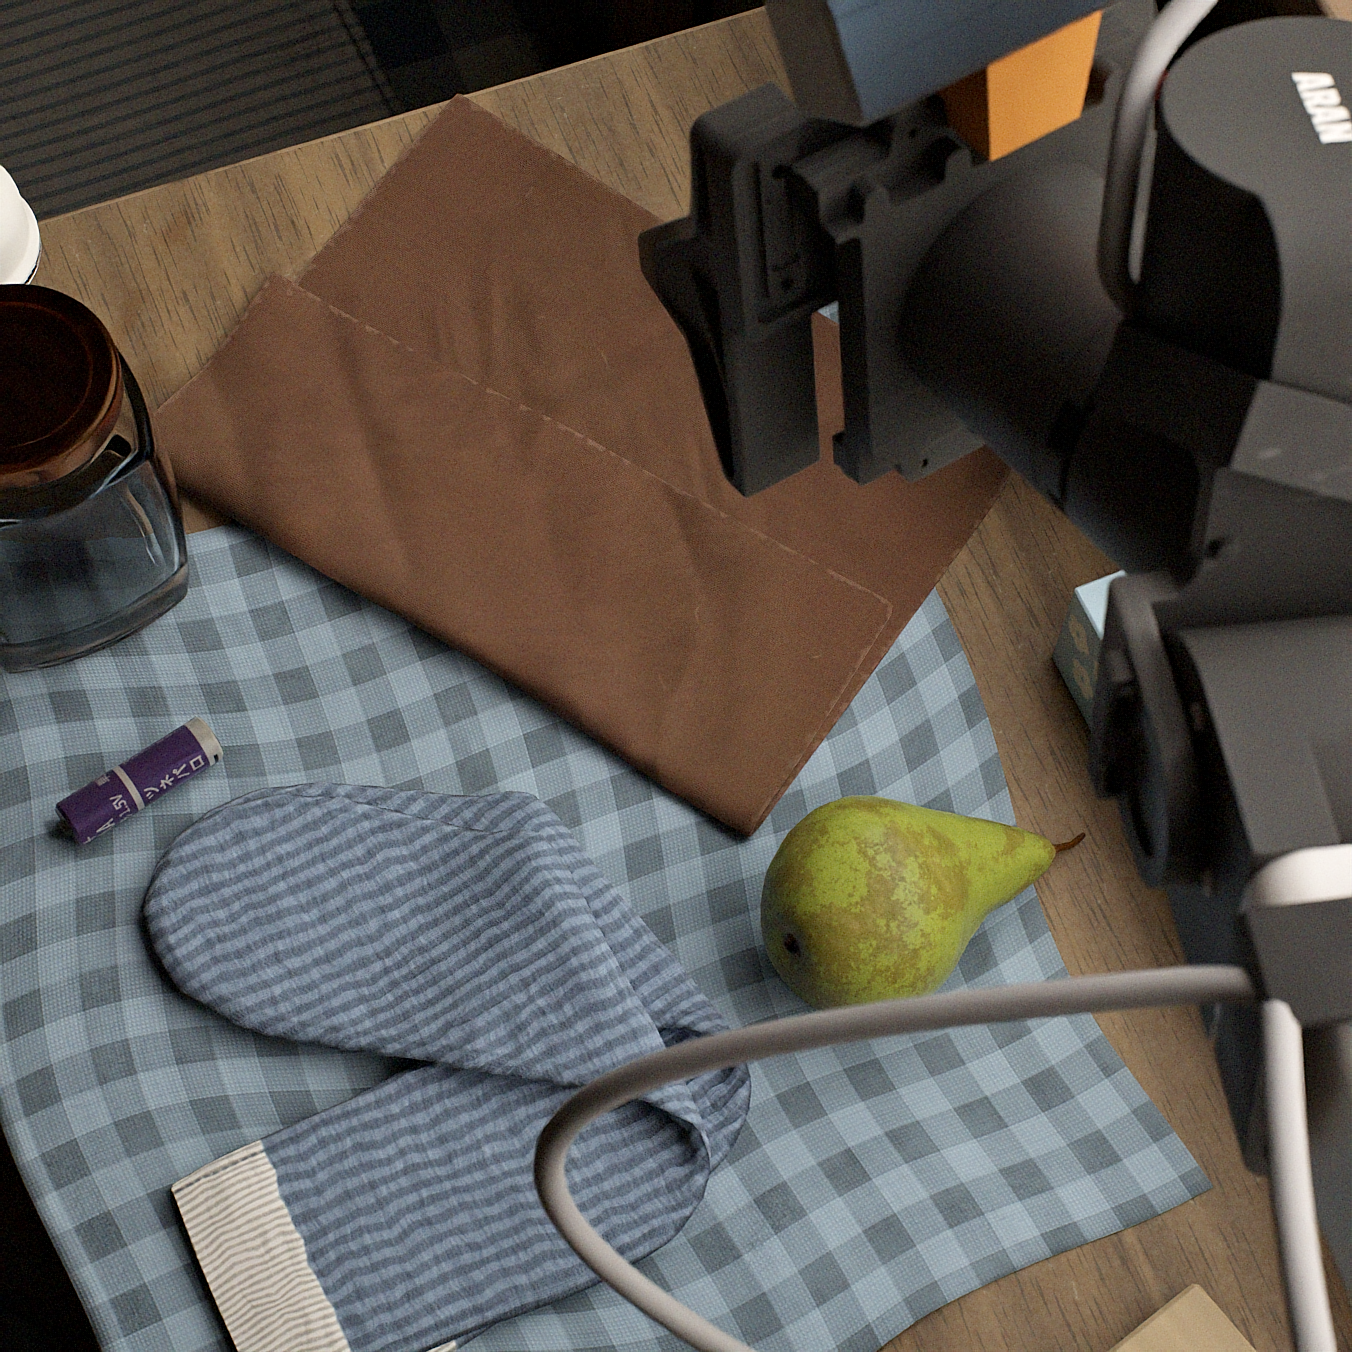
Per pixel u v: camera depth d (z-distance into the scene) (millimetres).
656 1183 919
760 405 719
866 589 1008
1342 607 617
